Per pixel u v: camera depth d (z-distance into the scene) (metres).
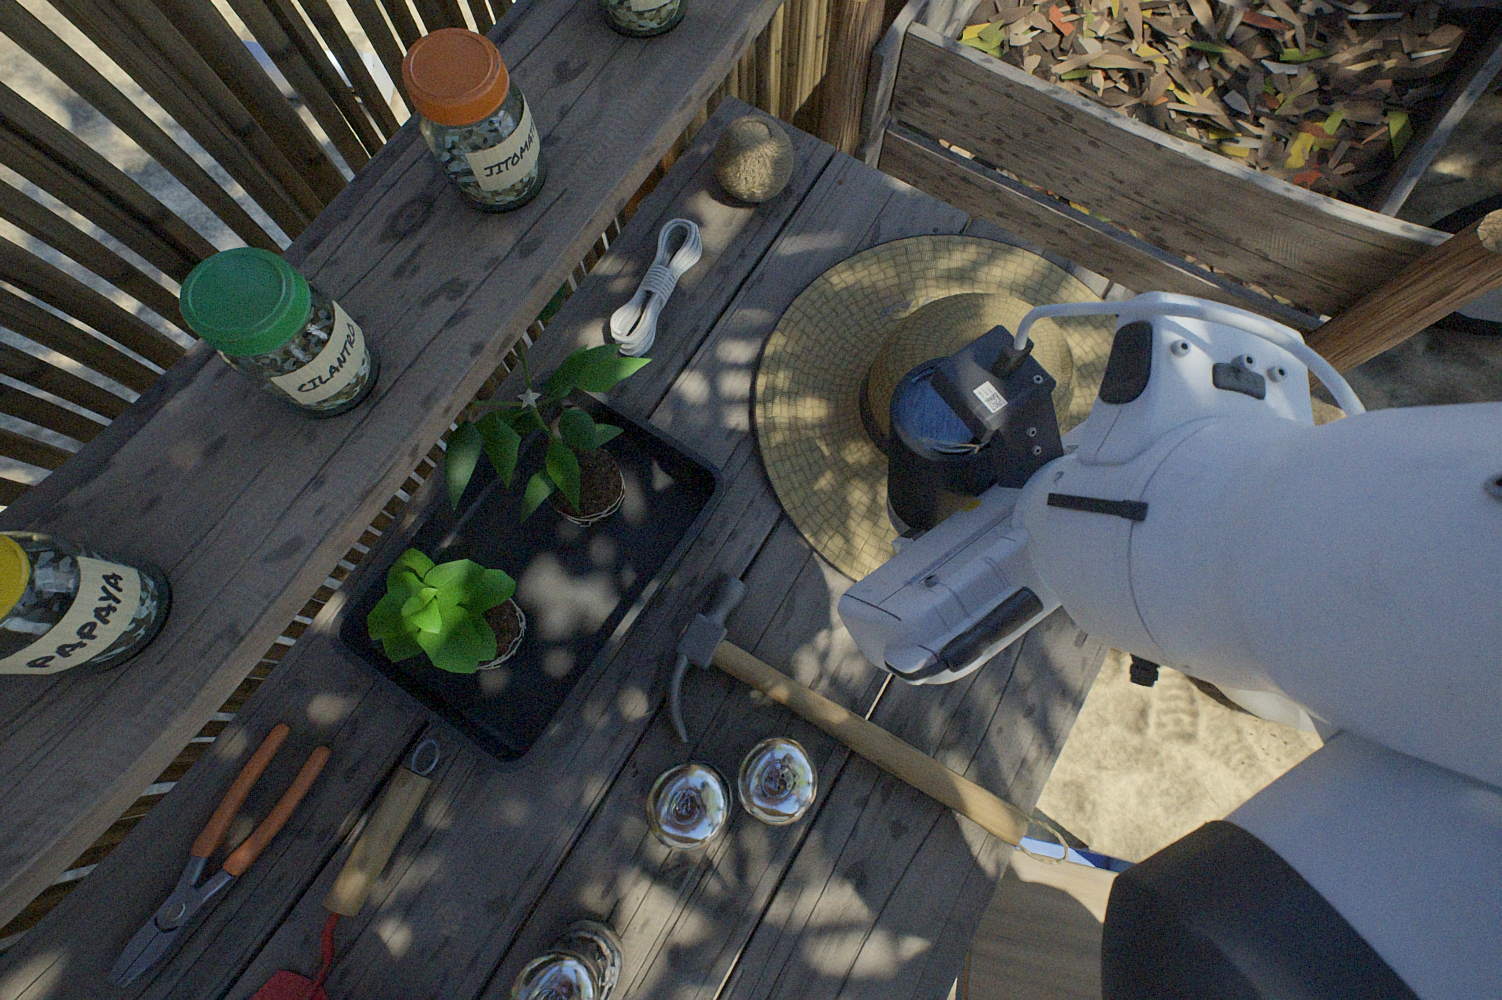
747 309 0.835
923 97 1.168
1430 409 0.206
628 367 0.523
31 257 0.543
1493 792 0.209
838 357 0.814
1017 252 0.848
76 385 0.589
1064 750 1.479
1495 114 1.890
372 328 0.479
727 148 0.816
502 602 0.610
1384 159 1.517
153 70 0.534
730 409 0.799
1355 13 1.615
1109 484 0.273
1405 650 0.179
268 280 0.389
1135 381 0.284
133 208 0.560
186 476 0.450
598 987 0.546
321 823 0.683
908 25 1.097
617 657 0.723
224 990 0.653
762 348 0.820
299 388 0.420
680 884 0.666
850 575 0.742
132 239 0.566
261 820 0.684
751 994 0.641
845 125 1.200
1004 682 0.715
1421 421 0.199
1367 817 0.212
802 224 0.867
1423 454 0.188
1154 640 0.259
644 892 0.664
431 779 0.679
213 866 0.675
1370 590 0.184
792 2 1.274
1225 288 1.169
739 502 0.769
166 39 0.532
